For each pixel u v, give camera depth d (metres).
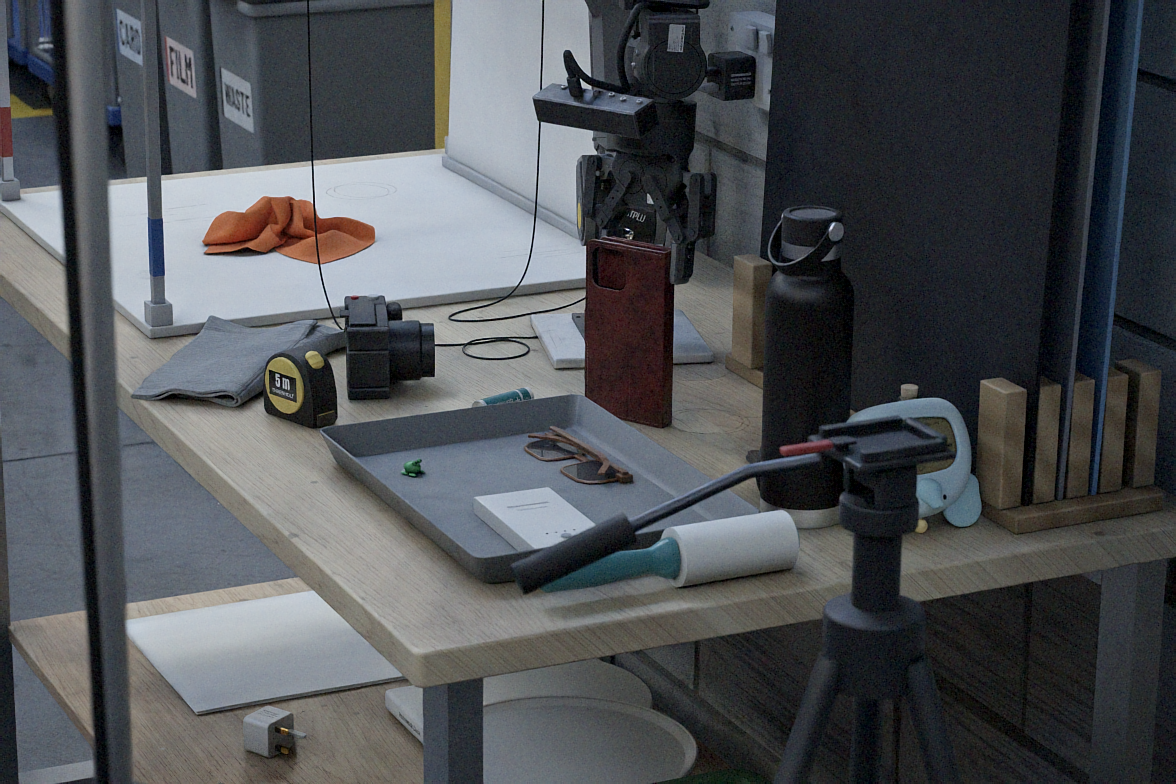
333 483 2.656
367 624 2.380
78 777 3.847
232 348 3.022
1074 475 2.582
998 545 2.524
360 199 3.584
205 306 3.142
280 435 2.781
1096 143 2.495
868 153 2.750
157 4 5.903
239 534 4.780
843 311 2.510
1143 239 2.676
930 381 2.686
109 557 1.439
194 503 4.915
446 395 2.901
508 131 3.582
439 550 2.500
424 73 5.488
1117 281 2.721
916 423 1.988
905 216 2.702
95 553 1.355
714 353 3.041
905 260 2.708
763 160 3.302
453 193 3.617
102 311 1.404
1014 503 2.562
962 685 3.051
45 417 5.334
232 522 4.832
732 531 2.424
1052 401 2.550
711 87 3.202
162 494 4.955
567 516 2.524
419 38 5.462
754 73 3.204
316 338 3.006
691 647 3.606
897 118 2.700
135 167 6.142
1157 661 2.640
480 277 3.260
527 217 3.510
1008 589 2.949
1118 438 2.591
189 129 5.767
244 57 5.398
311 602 3.811
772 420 2.543
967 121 2.598
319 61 5.392
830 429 1.977
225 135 5.571
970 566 2.491
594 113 2.692
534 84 3.504
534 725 3.204
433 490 2.629
